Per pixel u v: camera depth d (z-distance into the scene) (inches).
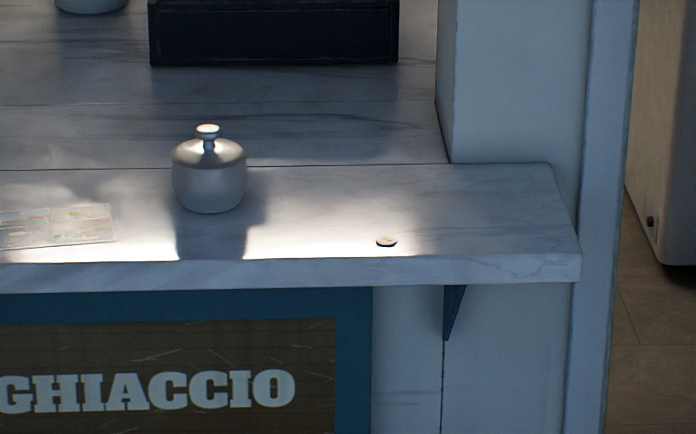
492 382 102.16
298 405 100.73
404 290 99.32
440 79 100.24
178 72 106.72
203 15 105.92
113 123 100.23
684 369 151.21
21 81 105.30
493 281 87.65
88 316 97.63
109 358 98.80
